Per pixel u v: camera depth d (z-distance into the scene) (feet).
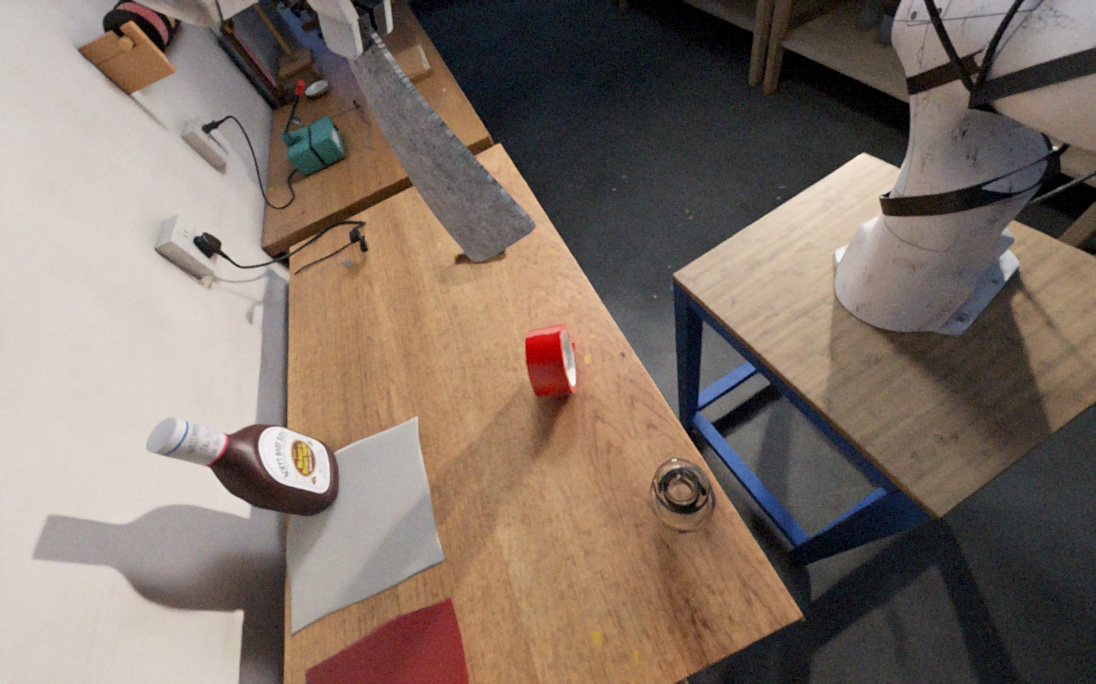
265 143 4.506
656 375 4.599
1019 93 1.049
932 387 1.702
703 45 7.987
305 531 1.999
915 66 1.291
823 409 1.765
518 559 1.690
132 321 2.075
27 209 1.855
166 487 1.853
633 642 1.451
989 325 1.772
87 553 1.491
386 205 3.357
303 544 1.966
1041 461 3.342
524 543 1.717
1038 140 1.307
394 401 2.281
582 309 2.285
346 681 1.614
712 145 6.389
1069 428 3.409
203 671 1.655
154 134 2.886
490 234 0.958
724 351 4.543
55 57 2.397
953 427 1.609
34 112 2.110
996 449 1.538
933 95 1.276
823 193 2.376
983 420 1.596
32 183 1.930
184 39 3.911
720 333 2.235
